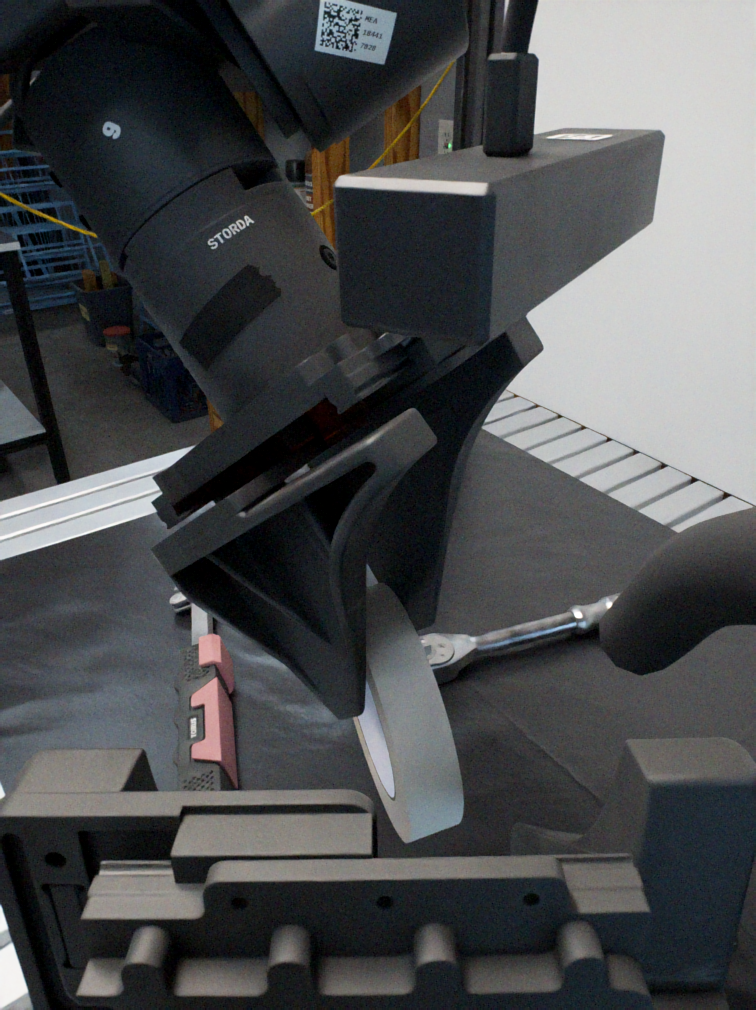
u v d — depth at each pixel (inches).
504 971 4.00
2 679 22.66
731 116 27.57
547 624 23.78
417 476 10.10
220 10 7.59
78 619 25.08
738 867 4.80
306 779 19.66
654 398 34.25
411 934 4.03
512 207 4.67
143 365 123.03
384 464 6.39
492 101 5.52
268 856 4.11
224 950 4.09
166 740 20.73
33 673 22.89
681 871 4.81
